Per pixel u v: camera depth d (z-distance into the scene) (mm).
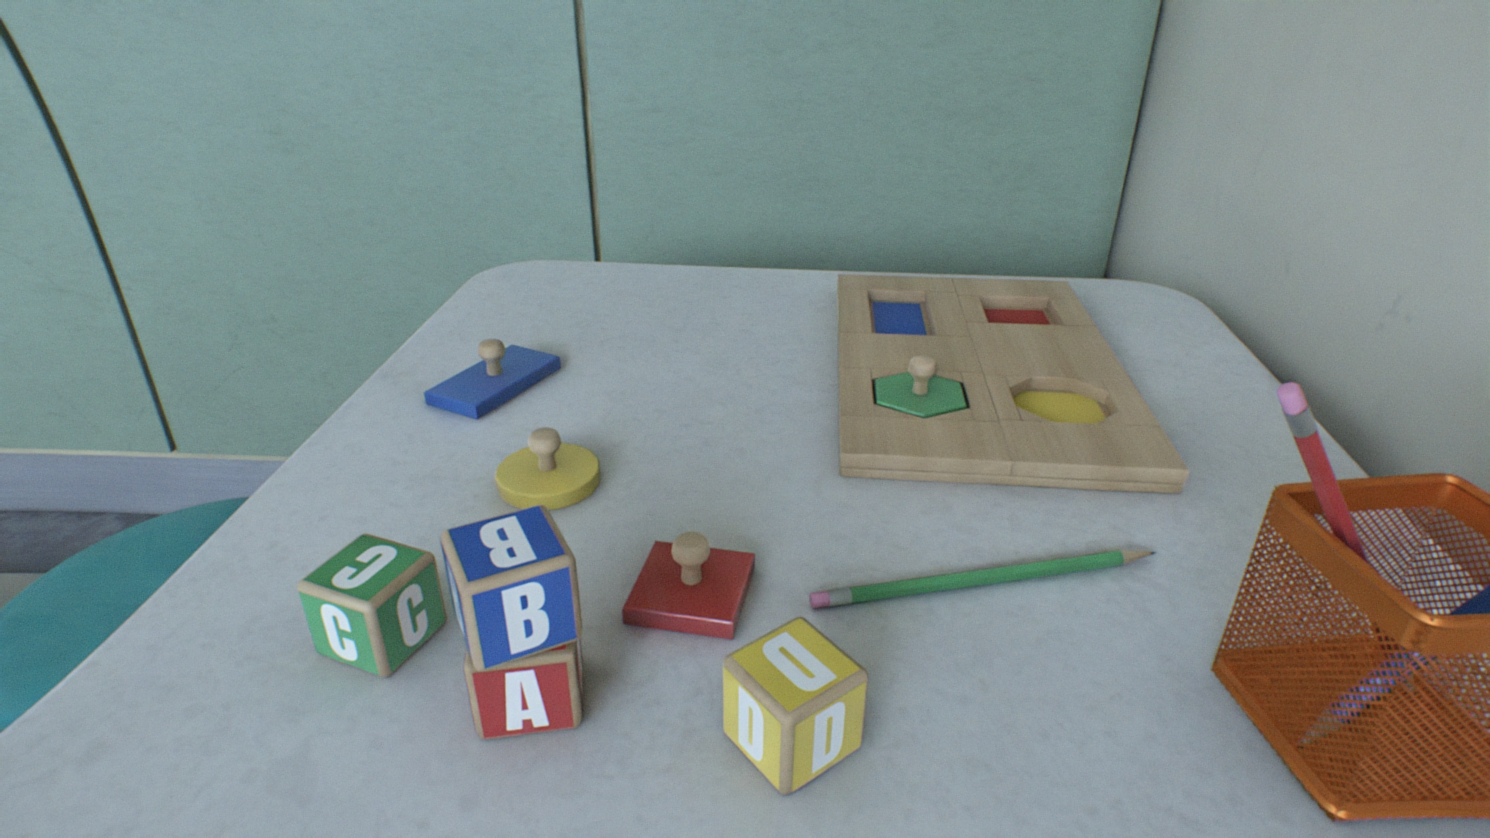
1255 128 716
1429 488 333
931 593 406
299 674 360
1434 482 331
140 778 317
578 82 947
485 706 322
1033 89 932
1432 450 512
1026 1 893
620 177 992
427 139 982
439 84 953
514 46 932
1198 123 817
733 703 320
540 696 325
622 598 401
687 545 384
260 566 419
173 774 318
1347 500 331
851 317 646
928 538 442
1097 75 923
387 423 536
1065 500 473
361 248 1045
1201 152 809
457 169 996
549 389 577
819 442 522
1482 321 481
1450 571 336
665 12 911
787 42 920
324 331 1098
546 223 1021
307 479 483
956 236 1009
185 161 1004
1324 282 618
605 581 411
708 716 343
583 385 583
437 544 435
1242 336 727
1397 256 545
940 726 340
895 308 685
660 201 1003
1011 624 390
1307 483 325
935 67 926
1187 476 495
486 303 703
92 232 1050
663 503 466
